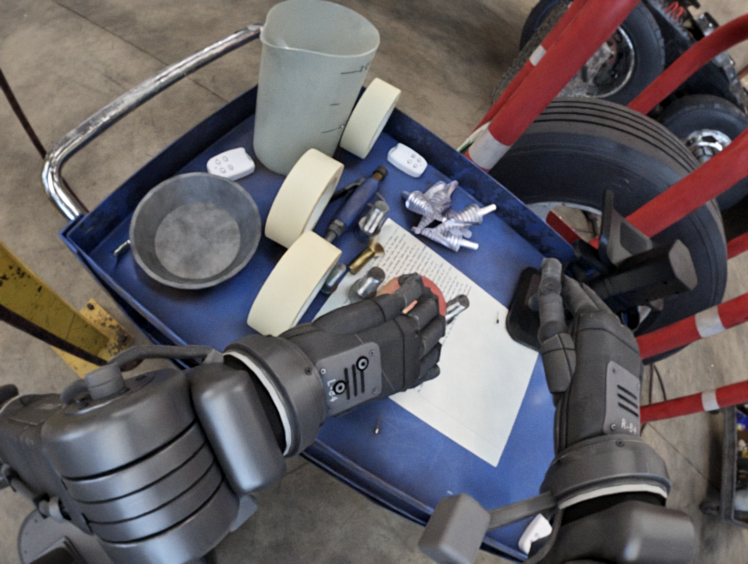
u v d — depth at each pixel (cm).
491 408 45.0
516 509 13.0
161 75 36.6
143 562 9.8
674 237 68.8
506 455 43.3
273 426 15.2
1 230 99.3
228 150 46.8
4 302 51.1
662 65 164.1
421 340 22.4
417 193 49.6
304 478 108.0
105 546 9.9
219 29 171.7
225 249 40.2
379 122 44.4
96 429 9.5
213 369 14.9
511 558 41.3
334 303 43.6
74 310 77.5
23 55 126.0
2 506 70.8
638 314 46.3
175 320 36.9
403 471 38.7
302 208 35.5
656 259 34.1
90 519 9.7
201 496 11.6
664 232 69.9
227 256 39.9
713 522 159.6
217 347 37.4
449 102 205.2
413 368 22.2
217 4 181.0
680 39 184.0
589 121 70.5
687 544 9.5
